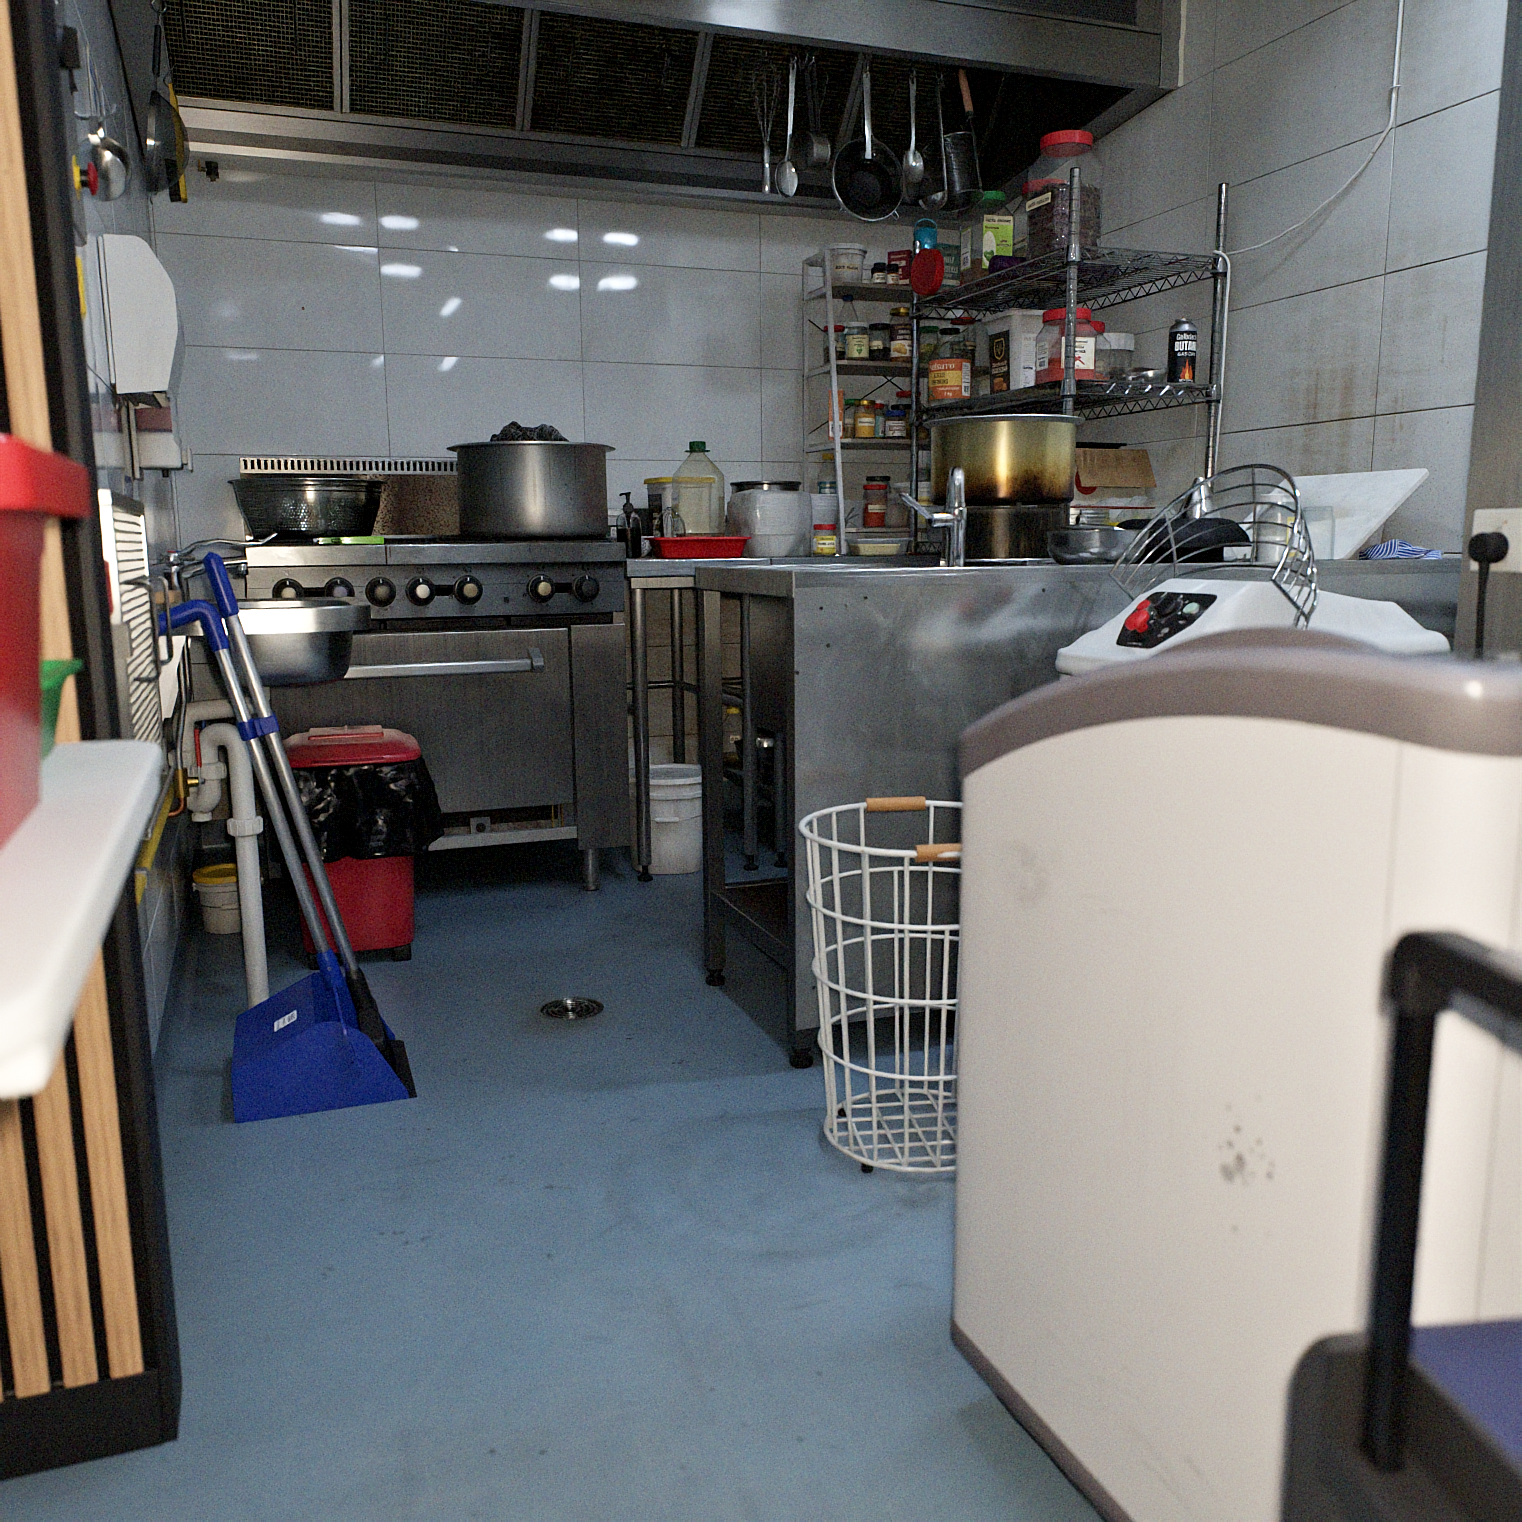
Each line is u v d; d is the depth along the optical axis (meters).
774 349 4.315
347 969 2.237
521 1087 2.220
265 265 3.745
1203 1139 0.969
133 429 2.523
